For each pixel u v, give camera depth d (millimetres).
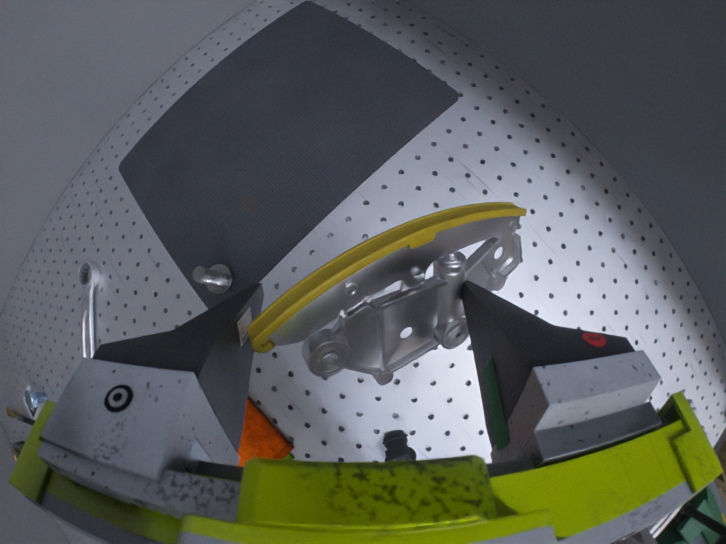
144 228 386
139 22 310
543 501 53
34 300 398
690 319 312
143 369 70
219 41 418
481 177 358
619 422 65
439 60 381
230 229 371
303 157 374
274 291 361
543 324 92
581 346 79
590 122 327
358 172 366
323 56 391
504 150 359
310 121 379
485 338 104
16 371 388
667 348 312
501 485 58
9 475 315
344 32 395
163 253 379
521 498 55
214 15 397
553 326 90
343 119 376
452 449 325
